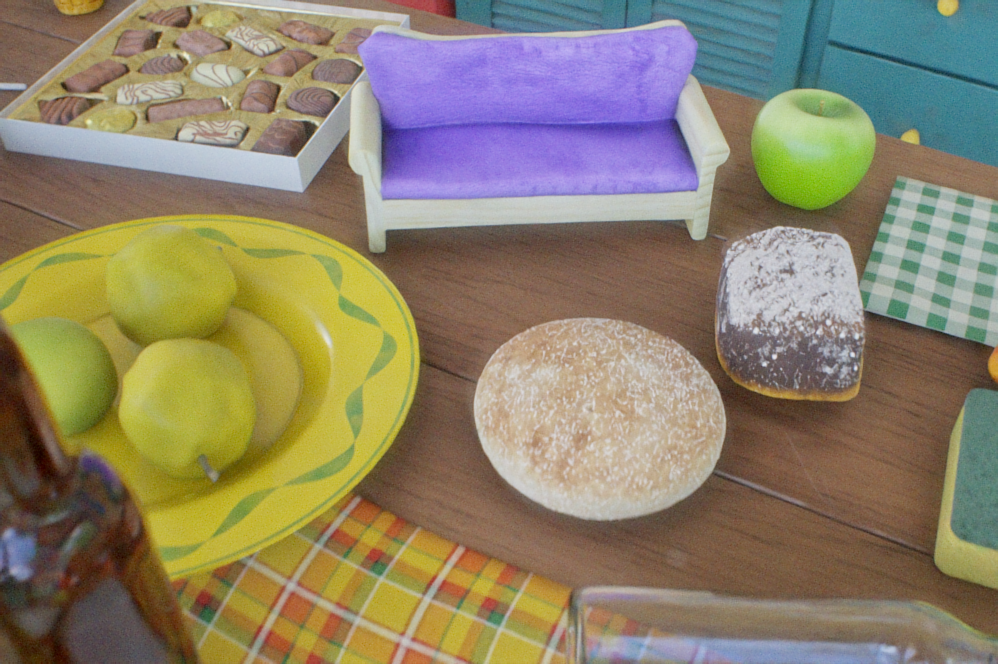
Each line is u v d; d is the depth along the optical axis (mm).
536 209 592
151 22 761
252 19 772
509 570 444
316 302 535
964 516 437
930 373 551
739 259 526
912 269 602
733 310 500
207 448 439
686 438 454
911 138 1744
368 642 415
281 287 545
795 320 482
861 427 519
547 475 446
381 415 477
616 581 445
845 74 1760
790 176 619
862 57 1728
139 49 729
